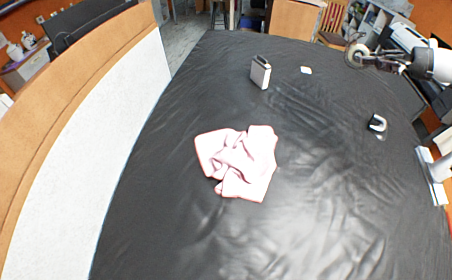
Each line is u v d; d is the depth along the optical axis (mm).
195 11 3555
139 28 528
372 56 286
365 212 391
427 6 981
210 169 455
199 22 2984
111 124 495
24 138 197
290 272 316
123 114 554
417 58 200
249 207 404
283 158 485
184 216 384
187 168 456
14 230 154
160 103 594
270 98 626
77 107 338
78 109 343
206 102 600
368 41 1846
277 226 379
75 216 341
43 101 235
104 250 311
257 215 394
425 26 1115
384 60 251
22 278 138
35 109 217
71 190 334
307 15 1169
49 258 226
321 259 329
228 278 309
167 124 539
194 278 305
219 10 3163
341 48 1728
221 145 499
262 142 508
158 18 2619
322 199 417
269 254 341
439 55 163
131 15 457
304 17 1191
